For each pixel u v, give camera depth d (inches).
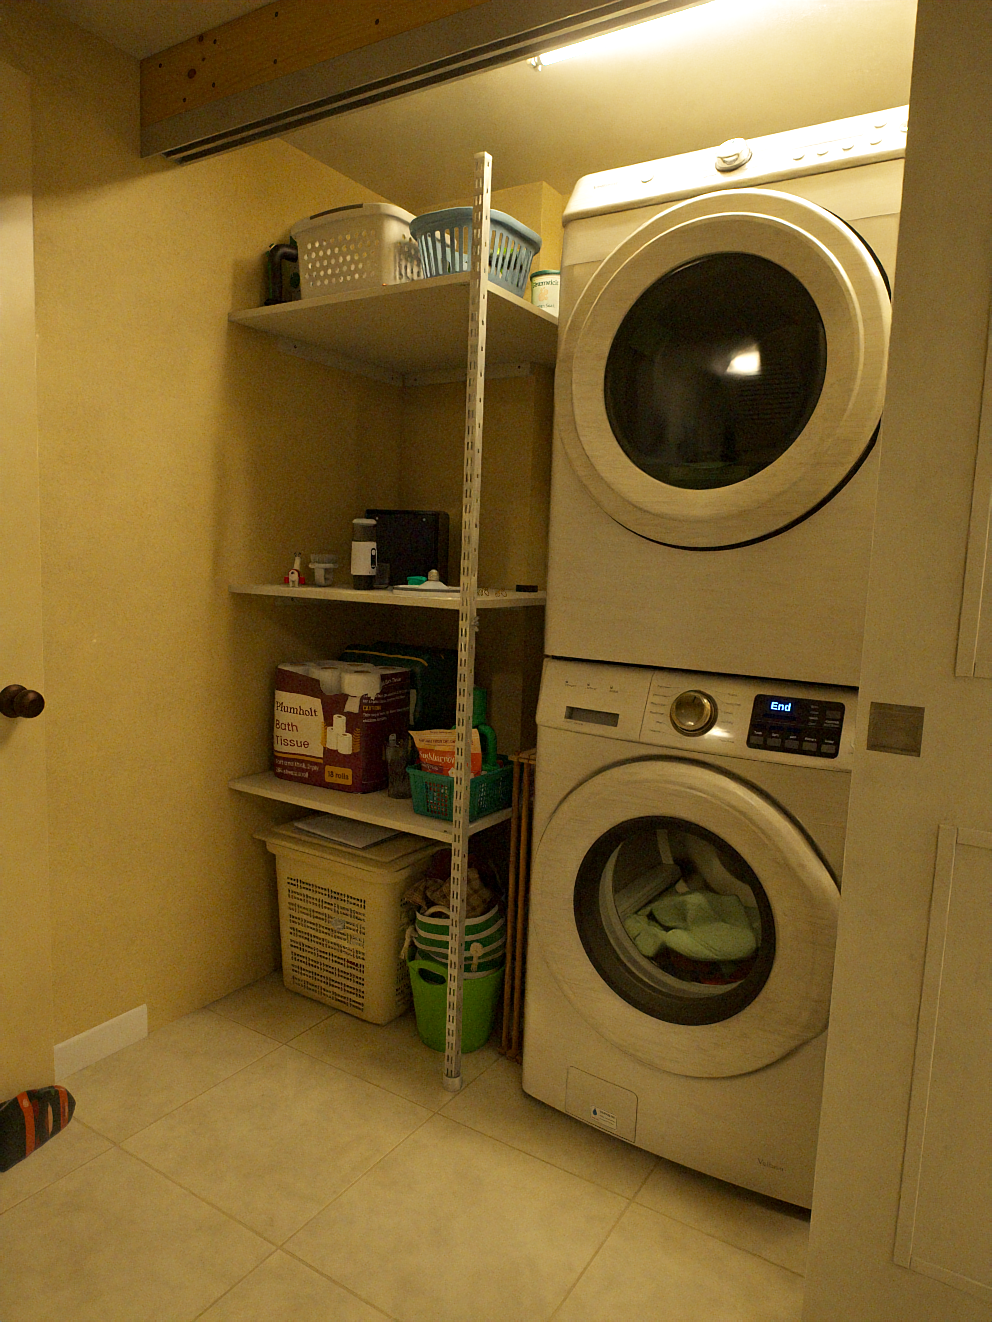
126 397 76.06
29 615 65.19
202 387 82.62
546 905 69.94
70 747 74.80
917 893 46.88
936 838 46.16
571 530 68.98
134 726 79.94
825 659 59.52
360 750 86.11
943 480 44.61
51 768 73.52
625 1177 67.18
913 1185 48.07
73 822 75.70
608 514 65.85
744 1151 64.59
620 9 53.78
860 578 57.90
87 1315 53.20
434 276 73.86
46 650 72.16
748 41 68.24
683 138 84.31
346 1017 88.95
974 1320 47.06
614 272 63.55
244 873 93.03
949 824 45.77
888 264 55.44
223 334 84.05
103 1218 61.00
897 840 47.20
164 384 79.13
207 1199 63.22
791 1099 62.68
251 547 89.56
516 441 99.37
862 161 56.02
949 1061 46.70
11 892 65.99
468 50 57.12
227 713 88.99
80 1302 54.10
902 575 46.00
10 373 62.27
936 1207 47.65
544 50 58.35
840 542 58.38
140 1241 59.11
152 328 77.54
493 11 55.74
